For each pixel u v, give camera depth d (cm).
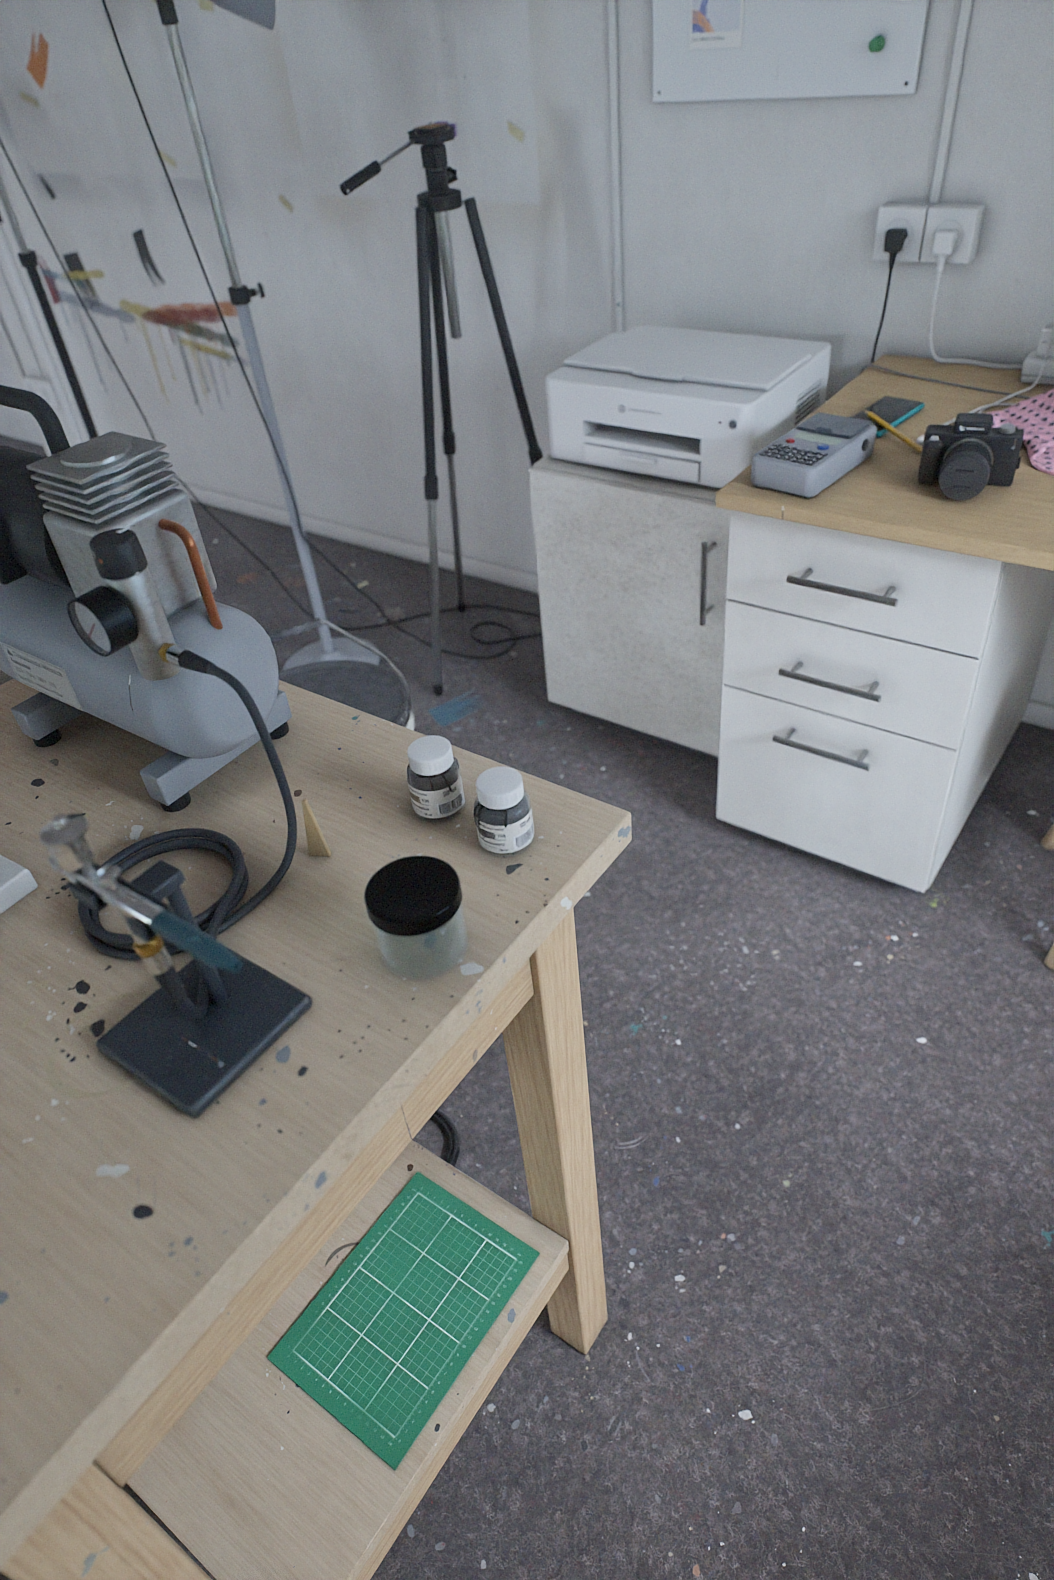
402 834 77.3
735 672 174.9
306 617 287.4
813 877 191.2
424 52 217.3
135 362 336.3
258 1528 92.9
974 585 141.6
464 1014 65.1
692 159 197.4
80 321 341.2
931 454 145.5
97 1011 66.2
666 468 185.0
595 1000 173.1
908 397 176.8
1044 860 189.7
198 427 336.2
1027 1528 112.7
